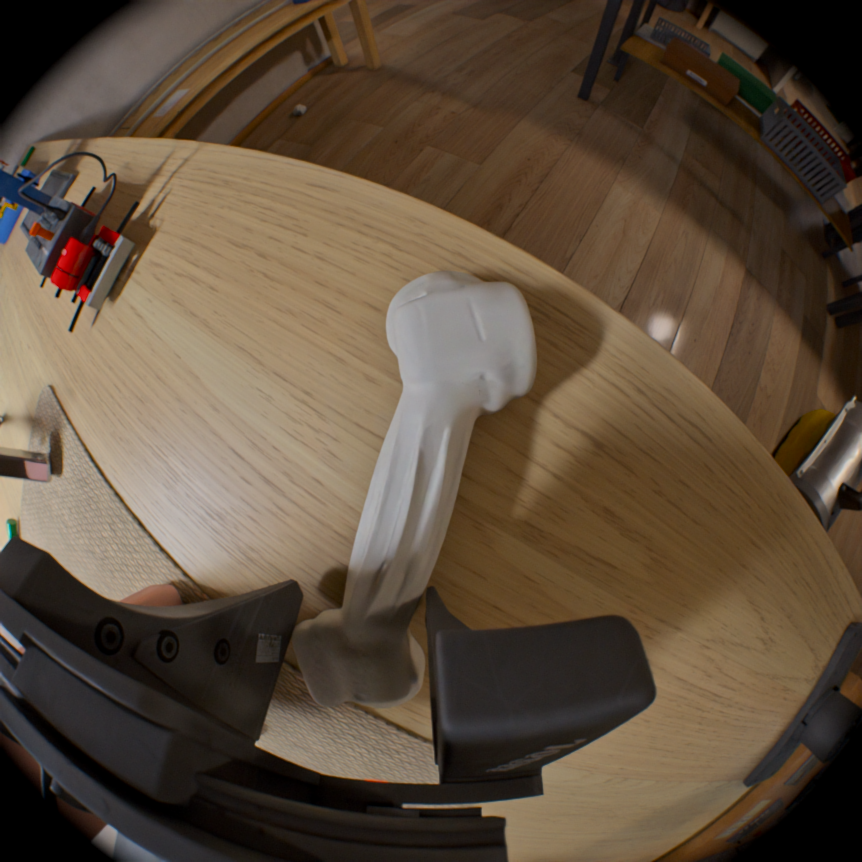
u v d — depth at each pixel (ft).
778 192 2.496
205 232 0.495
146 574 0.500
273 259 0.482
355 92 3.012
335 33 2.374
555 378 0.451
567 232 2.846
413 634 0.468
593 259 2.830
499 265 0.455
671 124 2.664
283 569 0.483
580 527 0.449
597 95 2.753
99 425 0.519
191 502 0.496
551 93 2.810
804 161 1.505
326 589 0.478
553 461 0.452
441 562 0.464
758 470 0.419
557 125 2.820
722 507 0.427
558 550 0.451
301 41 2.363
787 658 0.397
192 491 0.496
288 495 0.481
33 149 0.656
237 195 0.490
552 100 2.813
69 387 0.531
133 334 0.509
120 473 0.513
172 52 1.290
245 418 0.486
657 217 2.751
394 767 0.465
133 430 0.508
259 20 1.398
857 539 2.389
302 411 0.478
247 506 0.487
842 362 2.457
